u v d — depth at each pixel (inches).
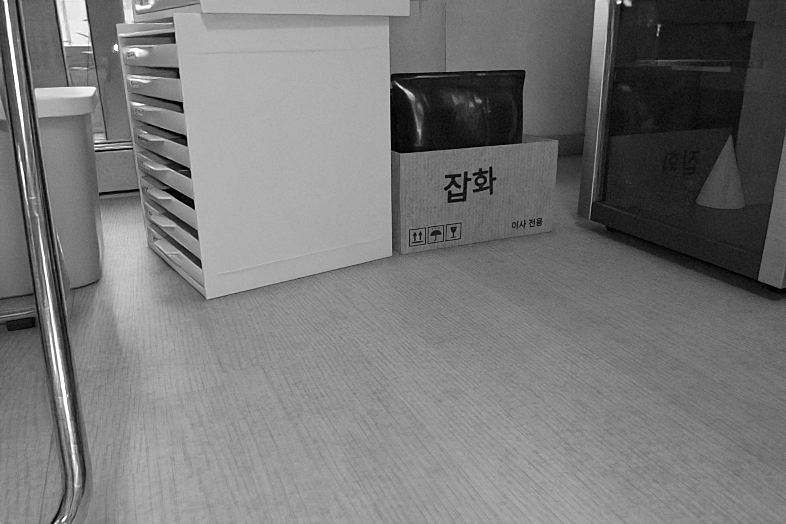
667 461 19.52
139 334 28.84
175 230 35.21
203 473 19.31
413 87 38.95
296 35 31.67
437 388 23.97
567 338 27.87
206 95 29.86
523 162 41.12
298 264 35.34
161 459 19.99
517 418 21.96
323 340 28.03
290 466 19.60
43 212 16.26
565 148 73.24
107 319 30.50
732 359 25.75
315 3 31.27
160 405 23.05
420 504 17.89
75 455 15.49
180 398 23.50
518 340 27.76
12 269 32.71
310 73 32.67
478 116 40.06
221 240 32.28
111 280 35.68
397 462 19.73
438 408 22.64
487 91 40.57
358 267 37.22
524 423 21.66
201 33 28.96
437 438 20.91
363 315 30.58
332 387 24.15
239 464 19.72
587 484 18.57
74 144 32.09
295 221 34.50
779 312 30.15
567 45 69.54
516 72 42.32
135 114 37.61
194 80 29.35
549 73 69.71
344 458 19.95
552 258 38.29
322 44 32.62
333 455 20.11
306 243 35.28
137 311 31.39
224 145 31.04
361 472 19.28
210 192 31.26
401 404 22.93
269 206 33.35
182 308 31.69
